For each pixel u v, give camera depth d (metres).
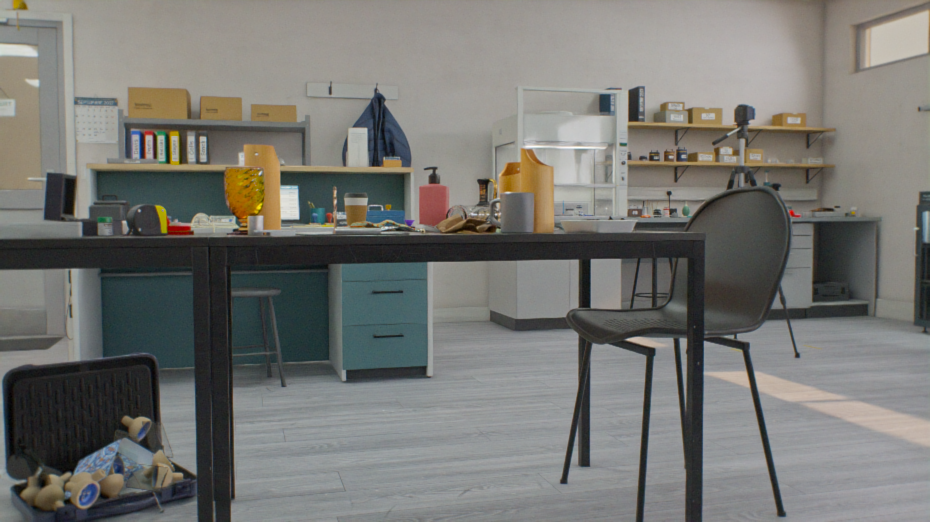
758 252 2.179
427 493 2.287
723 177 6.738
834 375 3.980
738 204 2.324
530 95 6.256
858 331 5.524
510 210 1.849
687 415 1.912
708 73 6.657
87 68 5.418
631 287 6.559
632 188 6.467
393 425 3.047
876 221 6.323
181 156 5.479
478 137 6.161
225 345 1.604
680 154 6.449
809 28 6.894
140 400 2.481
